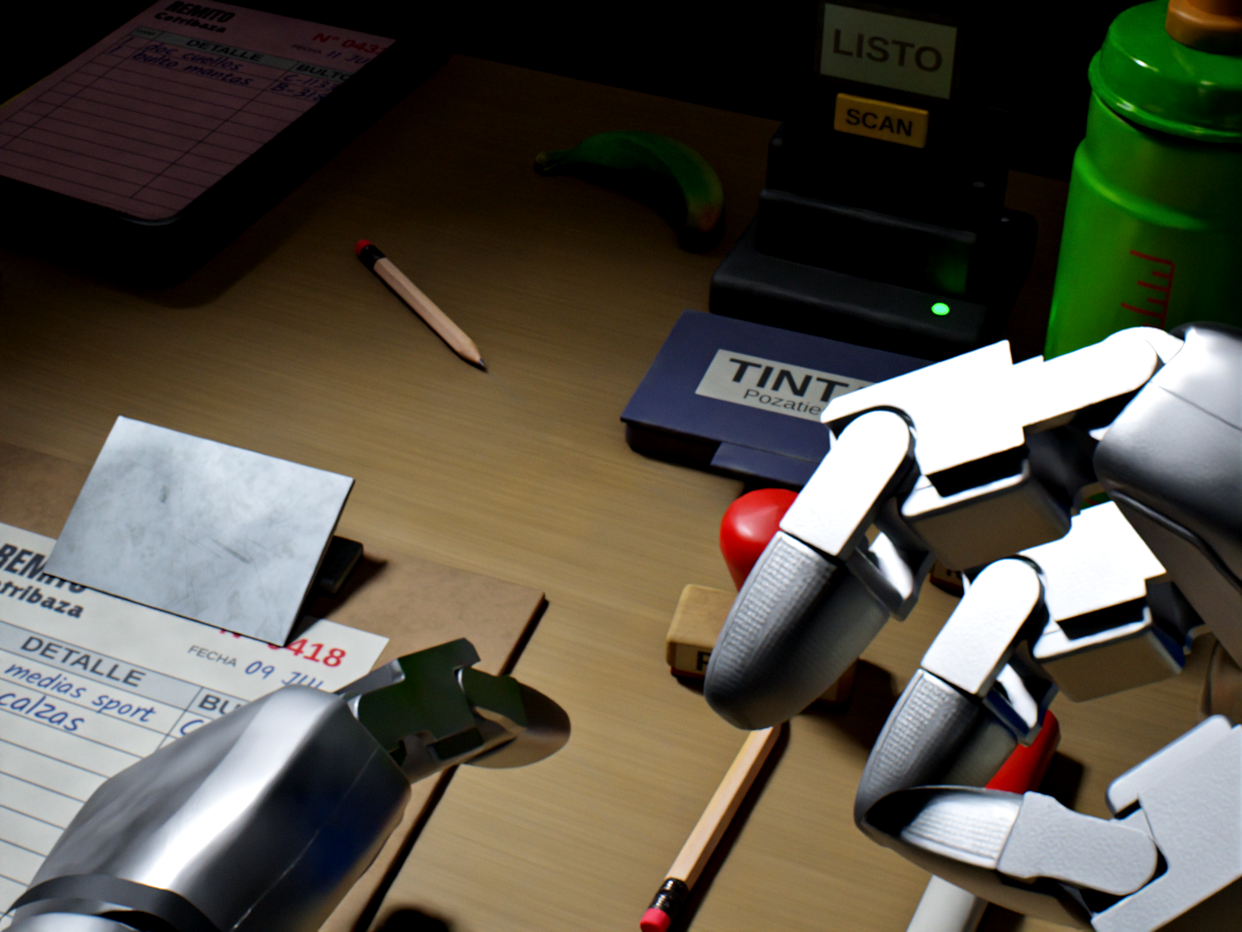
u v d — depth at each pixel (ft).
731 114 3.118
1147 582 1.163
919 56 2.436
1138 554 1.174
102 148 3.020
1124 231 2.012
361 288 2.697
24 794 1.871
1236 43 1.951
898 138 2.489
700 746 1.932
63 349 2.578
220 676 2.018
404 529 2.246
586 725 1.964
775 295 2.544
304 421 2.432
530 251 2.773
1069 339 2.121
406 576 2.155
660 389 2.391
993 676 1.185
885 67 2.463
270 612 2.080
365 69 3.033
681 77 8.395
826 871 1.782
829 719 1.959
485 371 2.519
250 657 2.043
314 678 2.014
